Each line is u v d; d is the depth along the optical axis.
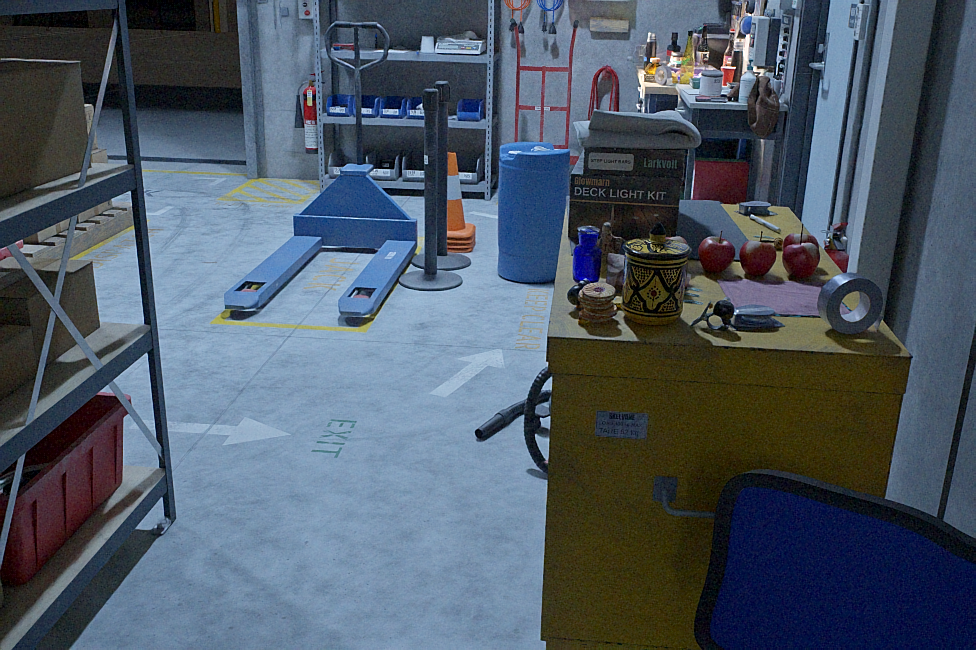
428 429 3.297
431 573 2.503
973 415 2.218
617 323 1.720
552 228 4.805
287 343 4.033
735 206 2.638
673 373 1.650
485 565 2.542
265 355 3.902
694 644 1.832
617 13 6.616
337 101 6.822
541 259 4.845
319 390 3.586
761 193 5.070
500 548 2.620
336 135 7.095
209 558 2.546
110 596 2.383
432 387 3.634
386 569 2.516
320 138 6.669
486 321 4.343
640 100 5.567
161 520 2.704
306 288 4.740
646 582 1.799
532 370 3.812
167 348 3.952
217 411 3.397
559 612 1.841
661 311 1.691
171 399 3.483
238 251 5.342
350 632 2.272
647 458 1.714
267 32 6.907
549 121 6.905
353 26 5.106
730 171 5.221
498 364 3.863
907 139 2.671
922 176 2.644
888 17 2.631
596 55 6.721
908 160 2.689
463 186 6.677
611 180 2.206
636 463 1.720
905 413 2.675
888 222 2.751
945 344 2.411
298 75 6.986
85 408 2.558
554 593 1.828
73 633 2.248
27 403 2.059
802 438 1.671
